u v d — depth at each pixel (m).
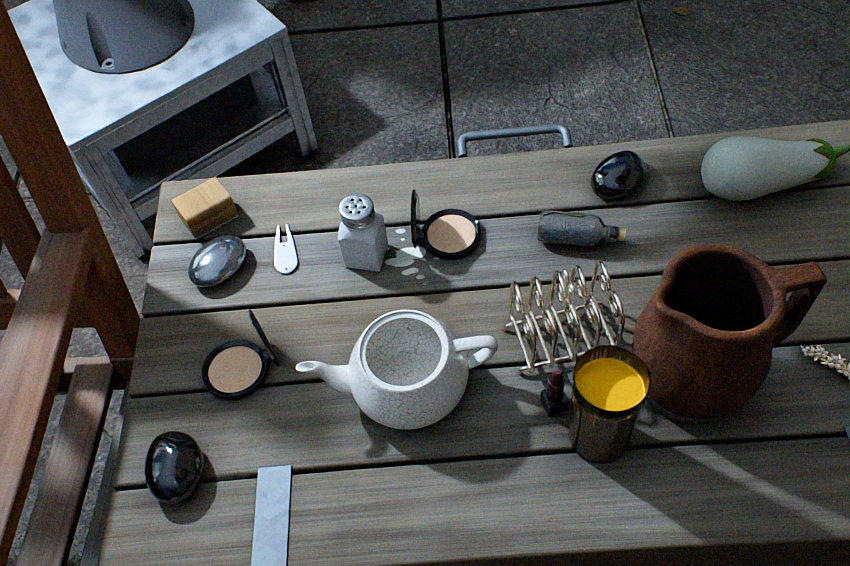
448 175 1.108
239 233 1.078
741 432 0.888
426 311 0.994
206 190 1.067
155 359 0.984
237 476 0.902
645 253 1.018
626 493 0.860
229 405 0.944
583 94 1.923
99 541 1.026
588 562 0.901
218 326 1.003
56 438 1.085
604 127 1.864
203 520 0.875
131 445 0.927
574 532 0.842
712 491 0.856
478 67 1.995
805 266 0.793
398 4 2.137
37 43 1.606
